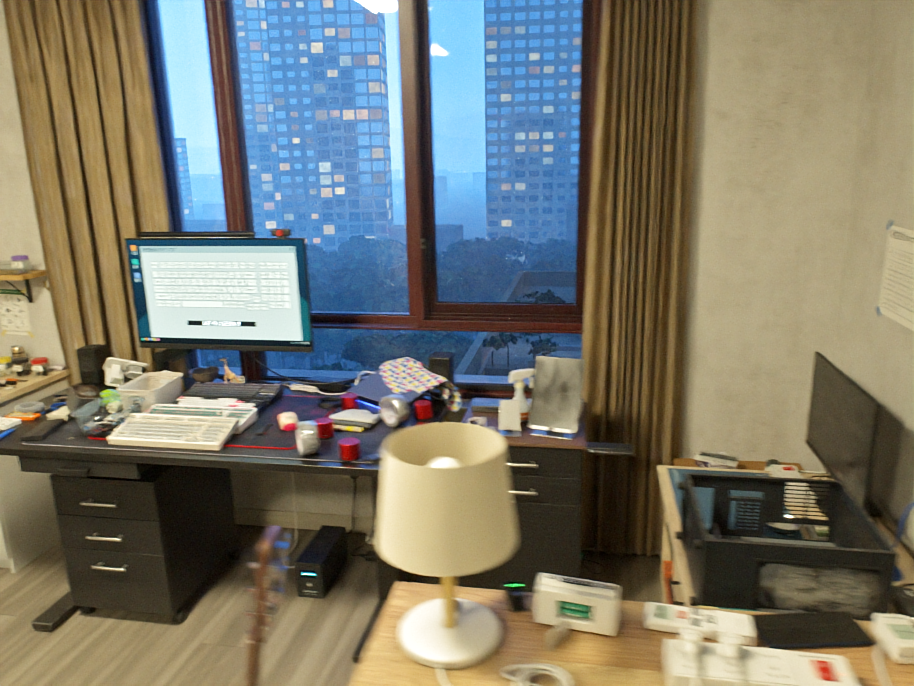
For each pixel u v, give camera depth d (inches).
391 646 41.31
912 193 80.37
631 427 110.90
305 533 126.68
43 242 121.00
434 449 42.66
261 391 106.43
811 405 94.52
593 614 41.57
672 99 96.58
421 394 100.48
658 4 94.74
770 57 96.53
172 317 107.66
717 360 108.05
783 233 101.86
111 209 115.64
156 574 98.76
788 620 42.28
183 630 100.93
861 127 96.06
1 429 97.56
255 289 104.08
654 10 96.26
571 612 42.12
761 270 103.66
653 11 94.36
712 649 38.52
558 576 43.26
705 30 97.09
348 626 100.99
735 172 100.94
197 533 106.13
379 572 102.98
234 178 117.31
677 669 37.07
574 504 94.29
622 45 97.73
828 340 104.47
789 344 105.59
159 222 114.75
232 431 91.44
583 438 94.11
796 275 102.98
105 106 111.45
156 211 114.46
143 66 108.73
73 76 110.94
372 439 90.86
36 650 97.42
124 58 109.07
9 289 126.96
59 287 122.32
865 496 75.82
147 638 99.39
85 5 109.59
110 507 97.25
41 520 121.60
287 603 106.60
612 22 96.89
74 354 123.97
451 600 41.13
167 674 92.25
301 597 108.00
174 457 86.92
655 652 40.32
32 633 101.01
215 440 88.69
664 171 101.05
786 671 36.76
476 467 36.35
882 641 40.13
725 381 108.64
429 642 40.37
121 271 120.57
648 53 96.43
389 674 39.06
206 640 98.69
